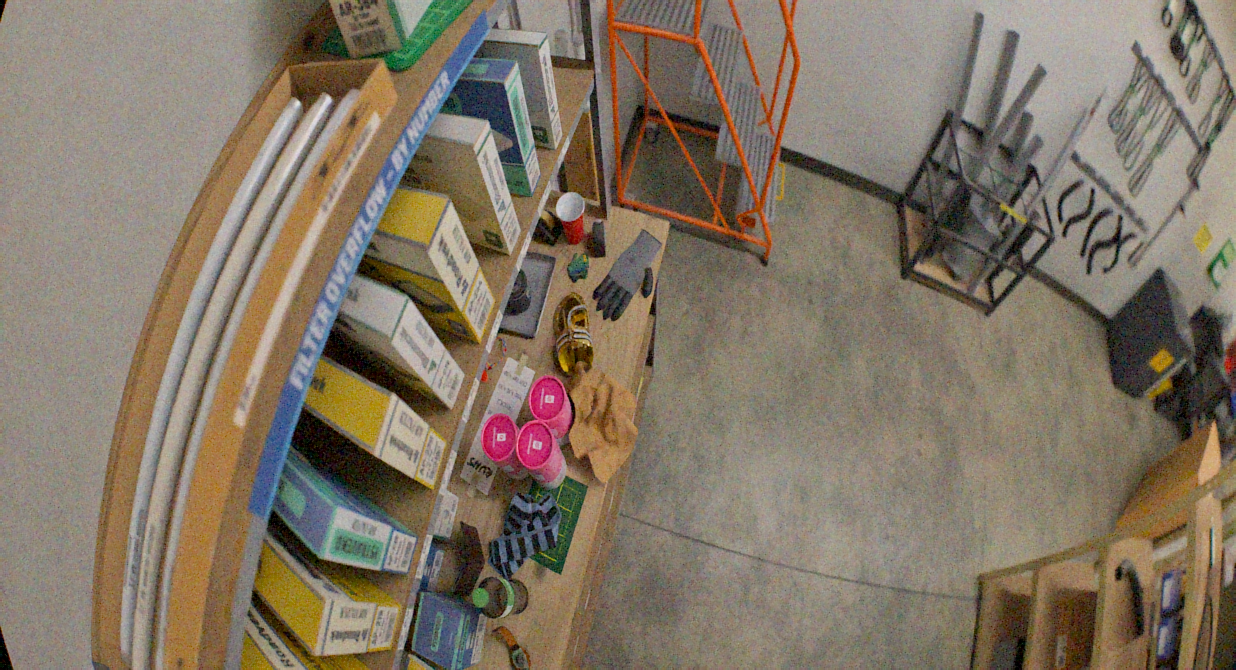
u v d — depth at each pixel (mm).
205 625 191
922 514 1743
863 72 1895
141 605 157
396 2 390
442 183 614
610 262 1212
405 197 495
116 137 174
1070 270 1987
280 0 370
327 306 320
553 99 730
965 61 1557
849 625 1589
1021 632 1359
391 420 451
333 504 358
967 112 1742
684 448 1922
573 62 898
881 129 2090
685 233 2345
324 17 455
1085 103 1234
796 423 1948
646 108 2441
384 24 394
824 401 1982
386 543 462
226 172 322
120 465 191
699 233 2344
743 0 1870
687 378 2043
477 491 984
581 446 992
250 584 235
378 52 424
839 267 2258
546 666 836
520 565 910
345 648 377
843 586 1657
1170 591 675
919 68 1724
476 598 675
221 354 253
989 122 1643
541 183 766
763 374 2042
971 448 1841
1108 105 1126
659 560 1744
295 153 343
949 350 2056
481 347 650
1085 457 1719
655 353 1899
